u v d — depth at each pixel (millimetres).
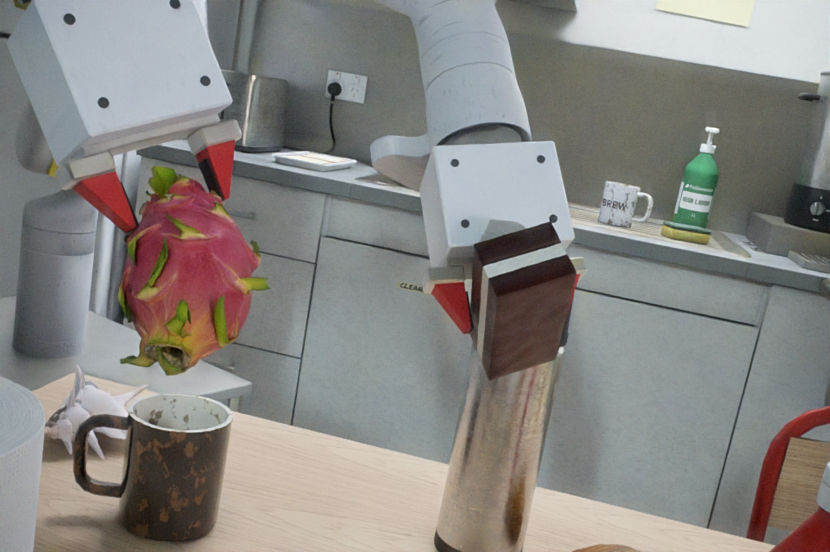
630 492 1995
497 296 531
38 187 2098
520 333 583
